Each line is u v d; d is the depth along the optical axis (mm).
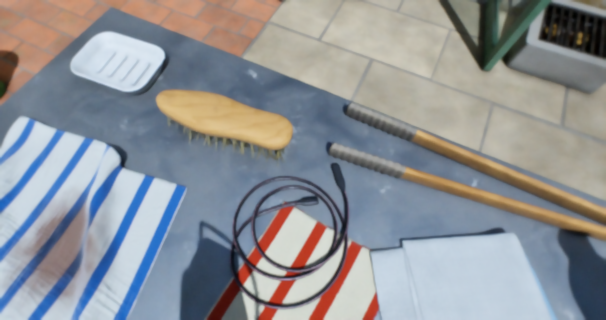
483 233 358
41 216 366
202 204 373
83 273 325
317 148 407
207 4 1748
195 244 353
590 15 1491
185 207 372
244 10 1721
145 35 497
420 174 365
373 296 327
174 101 377
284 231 357
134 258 344
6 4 1742
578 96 1463
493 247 341
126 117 428
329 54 1579
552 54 1397
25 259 344
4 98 1456
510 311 315
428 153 404
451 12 1715
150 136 415
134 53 471
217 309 321
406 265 336
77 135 414
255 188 378
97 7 1733
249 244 353
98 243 336
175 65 469
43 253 347
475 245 344
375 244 353
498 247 340
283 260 343
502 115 1417
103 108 435
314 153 404
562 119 1410
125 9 1727
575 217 367
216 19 1691
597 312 323
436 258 337
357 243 351
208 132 369
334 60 1562
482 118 1409
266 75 461
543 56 1421
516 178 368
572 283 335
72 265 341
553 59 1412
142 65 462
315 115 429
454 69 1536
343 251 347
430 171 392
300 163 397
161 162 398
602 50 1393
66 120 426
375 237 356
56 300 326
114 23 509
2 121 425
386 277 331
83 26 1667
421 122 1399
